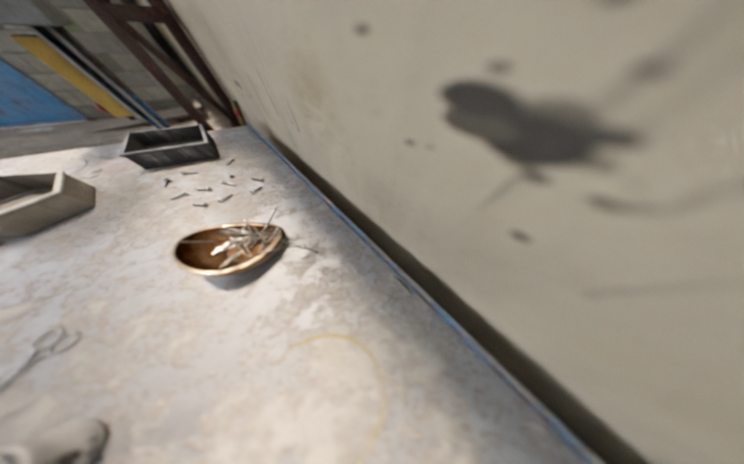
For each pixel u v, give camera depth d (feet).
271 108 1.646
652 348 0.392
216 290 0.985
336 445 0.634
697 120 0.207
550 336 0.621
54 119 7.839
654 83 0.213
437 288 1.177
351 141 0.866
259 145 2.194
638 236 0.303
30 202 1.134
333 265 1.117
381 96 0.550
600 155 0.281
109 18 2.246
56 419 0.650
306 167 2.039
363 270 1.102
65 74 1.880
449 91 0.387
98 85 2.003
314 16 0.562
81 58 1.853
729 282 0.259
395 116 0.556
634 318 0.384
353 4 0.441
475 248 0.643
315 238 1.255
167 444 0.621
